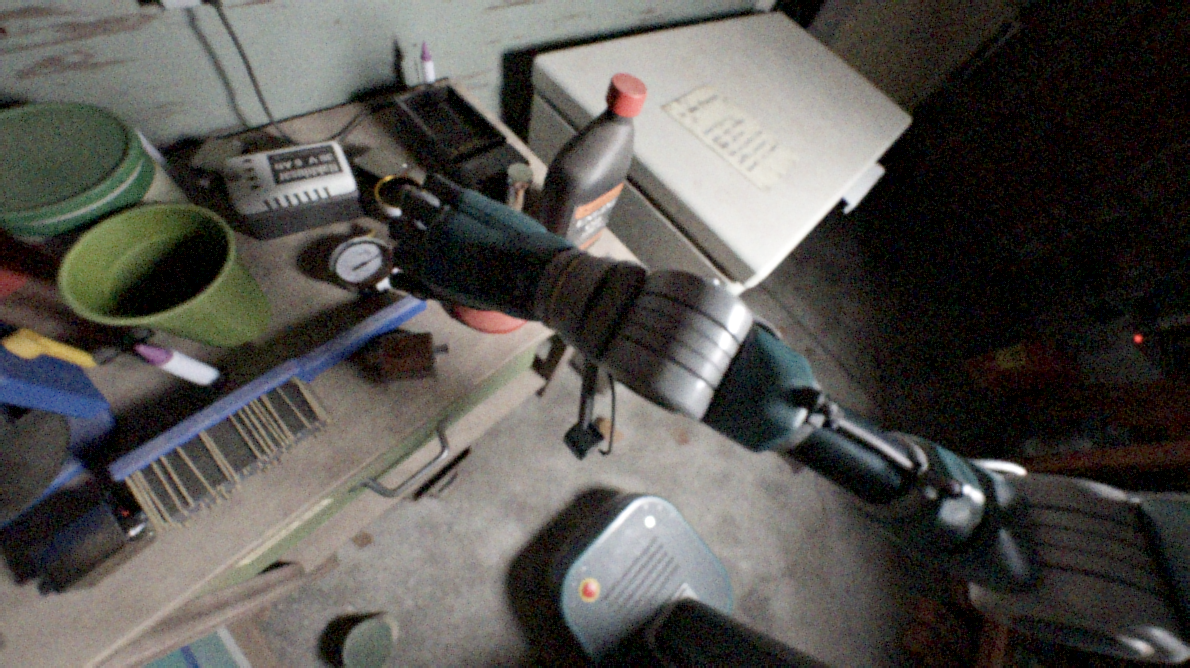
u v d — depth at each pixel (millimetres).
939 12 1575
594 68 628
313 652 796
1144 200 2063
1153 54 1766
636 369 178
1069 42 1908
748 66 816
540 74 611
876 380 1695
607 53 664
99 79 335
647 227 637
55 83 316
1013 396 1966
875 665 1126
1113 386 1665
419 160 508
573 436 246
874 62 1844
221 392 325
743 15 1136
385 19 485
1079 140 2123
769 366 186
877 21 1745
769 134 696
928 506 196
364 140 497
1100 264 1988
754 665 547
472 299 242
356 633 761
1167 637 160
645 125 593
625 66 660
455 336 413
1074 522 199
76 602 240
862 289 1971
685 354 175
